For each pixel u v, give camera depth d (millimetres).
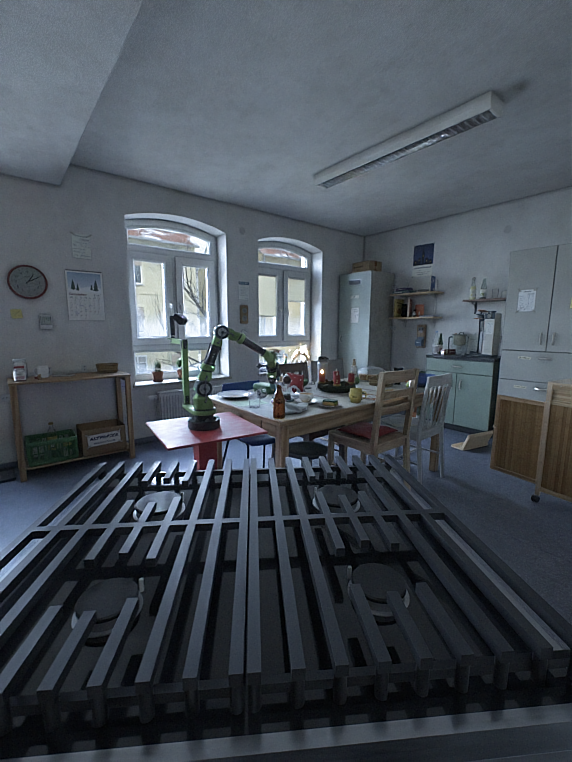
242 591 461
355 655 425
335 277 5301
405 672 379
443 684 391
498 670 384
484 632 405
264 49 1822
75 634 396
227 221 4112
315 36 1740
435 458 3060
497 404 2777
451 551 553
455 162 3065
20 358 3072
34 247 3038
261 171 3256
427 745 343
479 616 422
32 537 595
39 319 3104
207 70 1973
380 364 5264
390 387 2967
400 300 5077
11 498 2590
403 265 5101
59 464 3228
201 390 1865
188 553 549
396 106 2290
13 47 1554
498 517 2353
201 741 336
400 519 637
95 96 1884
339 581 548
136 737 339
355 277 5102
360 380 3294
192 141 2732
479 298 4347
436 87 2107
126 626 407
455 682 385
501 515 2379
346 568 578
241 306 4347
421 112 2353
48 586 486
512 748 353
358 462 901
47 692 336
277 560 597
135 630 459
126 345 3595
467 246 4398
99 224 3316
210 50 1830
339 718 356
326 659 419
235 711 358
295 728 347
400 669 382
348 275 5198
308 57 1875
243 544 561
